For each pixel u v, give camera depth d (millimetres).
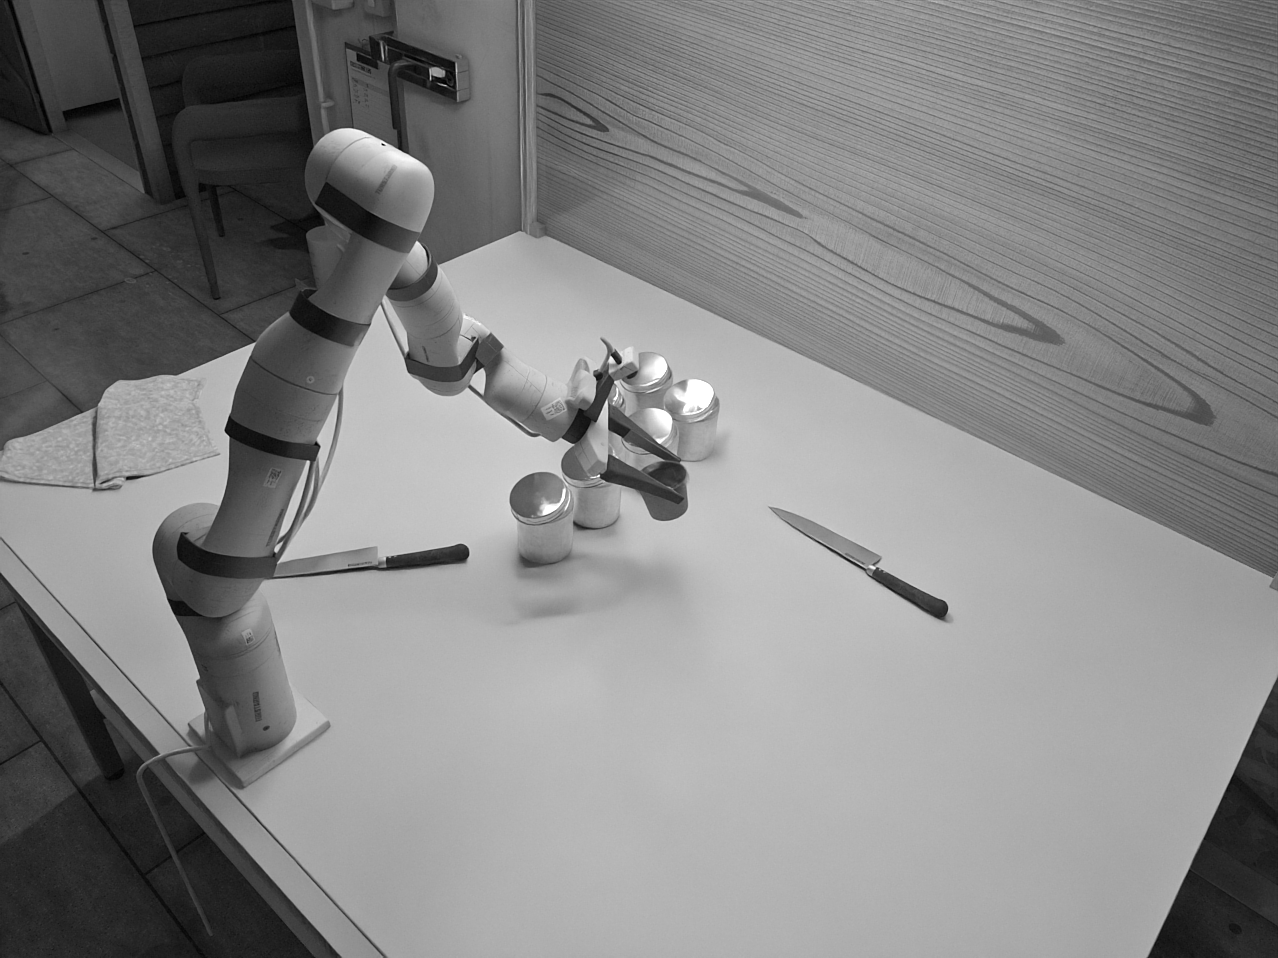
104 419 1654
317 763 1204
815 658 1375
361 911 1066
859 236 1767
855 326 1862
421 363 1194
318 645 1346
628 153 2039
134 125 4033
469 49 2324
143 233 3977
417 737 1241
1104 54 1370
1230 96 1293
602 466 1279
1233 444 1497
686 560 1511
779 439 1759
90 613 1367
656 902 1092
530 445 1709
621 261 2198
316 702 1274
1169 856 1165
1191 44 1295
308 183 935
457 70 2333
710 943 1060
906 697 1330
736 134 1841
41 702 2225
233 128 3238
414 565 1472
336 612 1393
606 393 1273
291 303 3615
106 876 1922
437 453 1679
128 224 4031
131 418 1666
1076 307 1563
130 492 1563
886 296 1787
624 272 2205
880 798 1208
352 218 911
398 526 1535
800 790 1211
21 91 4566
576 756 1232
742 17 1720
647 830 1159
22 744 2138
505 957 1037
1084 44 1381
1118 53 1358
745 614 1432
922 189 1645
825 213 1792
